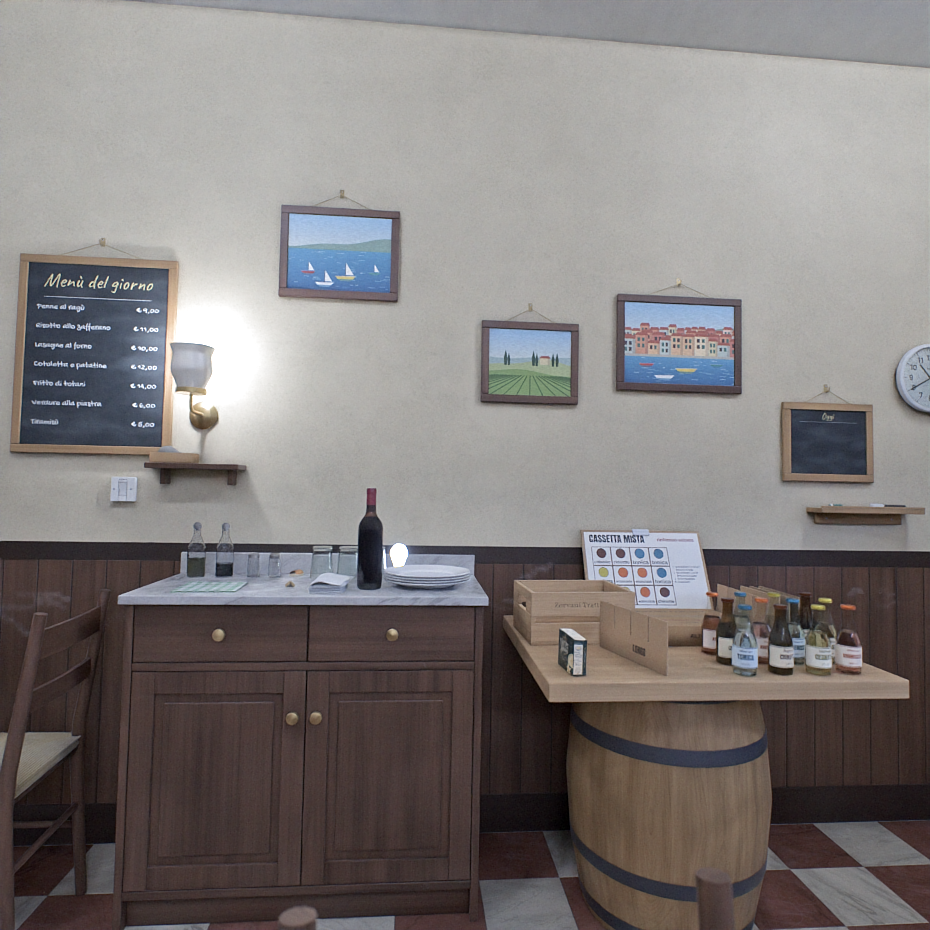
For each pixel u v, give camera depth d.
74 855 1.739
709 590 2.086
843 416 2.262
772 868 1.930
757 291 2.266
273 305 2.111
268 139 2.133
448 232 2.175
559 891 1.799
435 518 2.128
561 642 1.511
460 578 1.862
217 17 2.135
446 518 2.131
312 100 2.152
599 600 1.739
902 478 2.284
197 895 1.607
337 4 2.109
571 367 2.174
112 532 2.034
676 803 1.522
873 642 2.249
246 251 2.111
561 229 2.211
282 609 1.657
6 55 2.068
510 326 2.162
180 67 2.117
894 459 2.285
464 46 2.208
